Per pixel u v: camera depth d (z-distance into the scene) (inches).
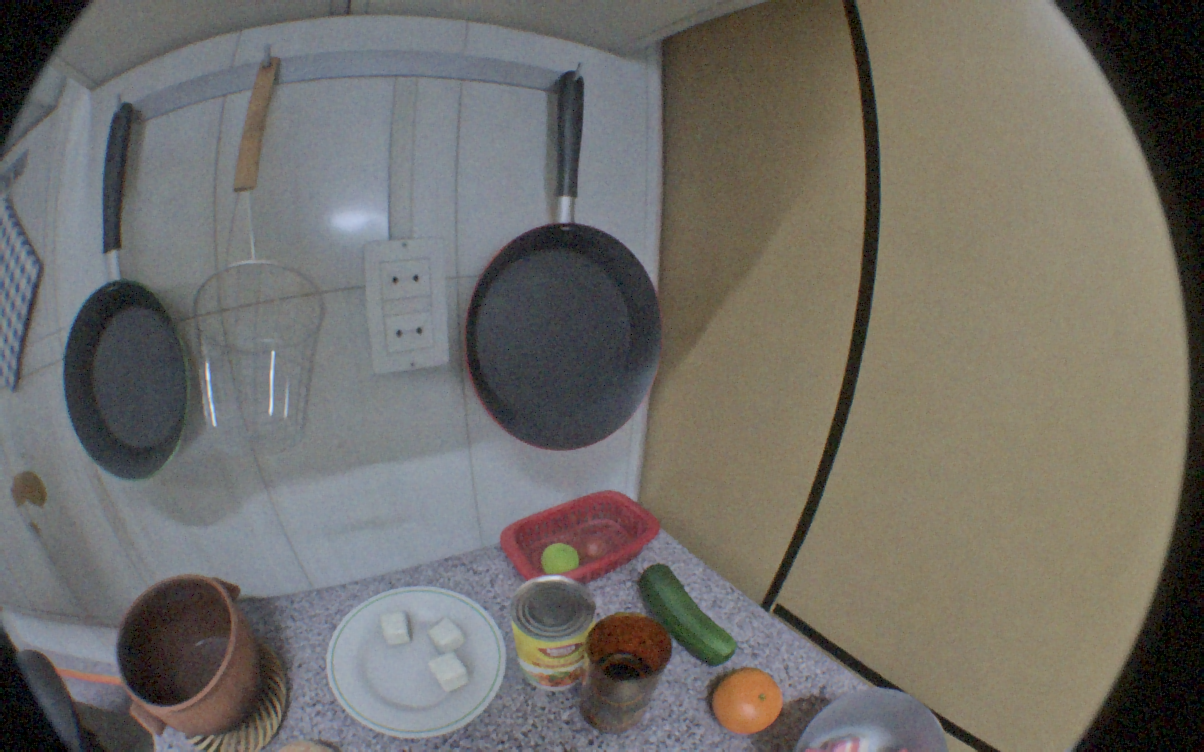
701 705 10.97
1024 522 5.74
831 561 13.41
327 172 10.79
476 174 13.80
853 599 12.27
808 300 13.28
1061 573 3.65
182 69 5.16
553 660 11.05
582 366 18.24
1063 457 4.47
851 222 10.84
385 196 12.31
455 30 10.74
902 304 9.85
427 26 10.11
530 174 14.93
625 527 20.91
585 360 18.28
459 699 10.75
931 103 6.26
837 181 10.80
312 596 14.63
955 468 8.56
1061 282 4.08
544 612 11.79
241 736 6.27
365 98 10.35
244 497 12.34
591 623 11.28
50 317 4.34
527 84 13.10
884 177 9.10
